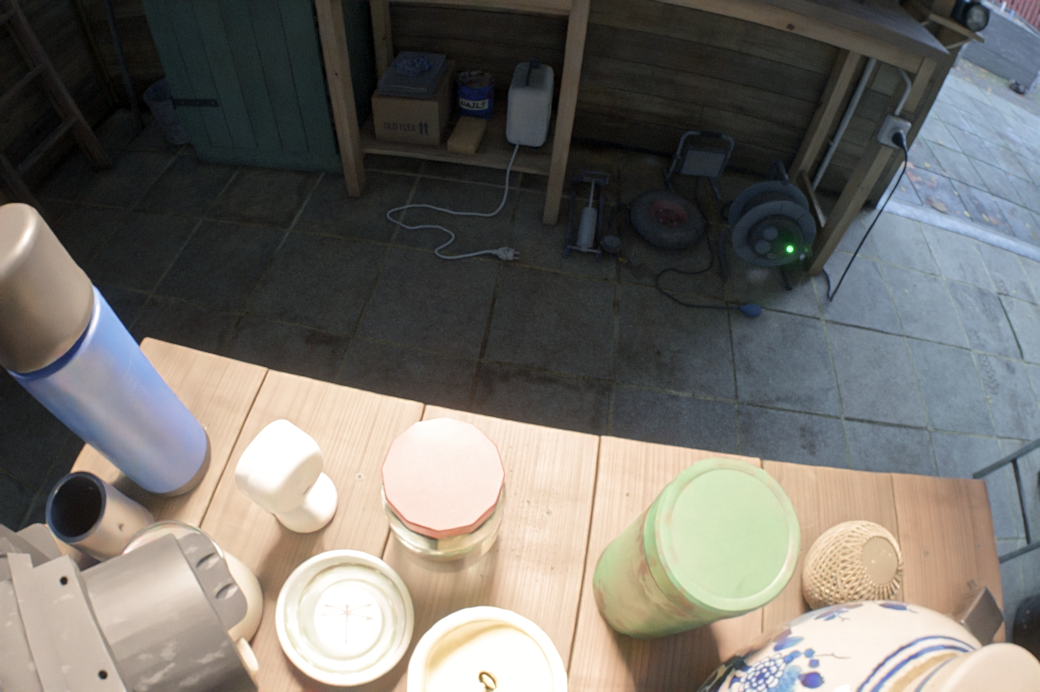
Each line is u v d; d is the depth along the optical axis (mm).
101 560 340
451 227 1739
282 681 316
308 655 317
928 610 185
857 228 1726
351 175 1773
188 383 472
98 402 289
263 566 370
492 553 375
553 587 357
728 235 1701
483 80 1775
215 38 1546
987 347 1347
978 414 1195
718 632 323
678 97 1750
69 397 272
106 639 115
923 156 2076
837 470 392
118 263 1694
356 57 1769
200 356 491
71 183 2018
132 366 313
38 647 95
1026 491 1000
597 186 1860
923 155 2082
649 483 403
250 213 1819
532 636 252
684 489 258
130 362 311
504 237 1706
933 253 1642
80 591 117
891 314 1465
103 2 1904
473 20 1731
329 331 1497
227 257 1688
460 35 1787
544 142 1760
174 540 150
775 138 1744
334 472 420
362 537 386
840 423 1242
